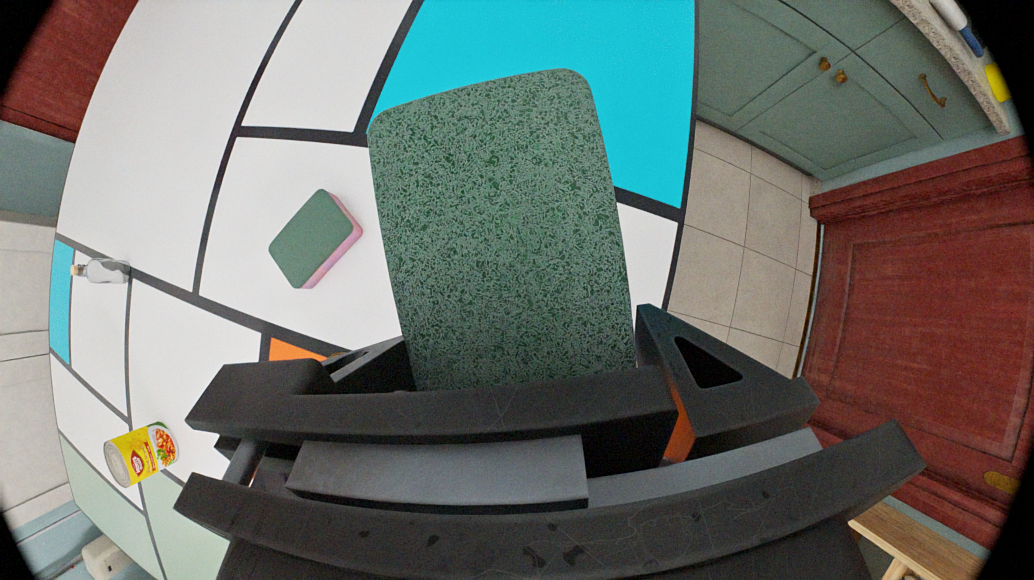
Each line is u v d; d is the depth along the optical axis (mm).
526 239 83
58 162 483
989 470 253
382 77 323
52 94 375
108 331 334
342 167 327
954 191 440
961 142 370
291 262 299
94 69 492
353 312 333
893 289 716
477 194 82
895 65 363
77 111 497
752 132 953
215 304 333
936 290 537
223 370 55
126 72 313
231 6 312
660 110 325
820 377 1007
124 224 327
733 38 599
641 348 90
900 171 614
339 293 333
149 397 339
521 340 88
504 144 79
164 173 325
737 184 1103
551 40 321
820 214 1044
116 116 318
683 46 320
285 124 324
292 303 333
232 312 333
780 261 1115
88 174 322
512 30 320
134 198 326
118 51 309
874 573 426
